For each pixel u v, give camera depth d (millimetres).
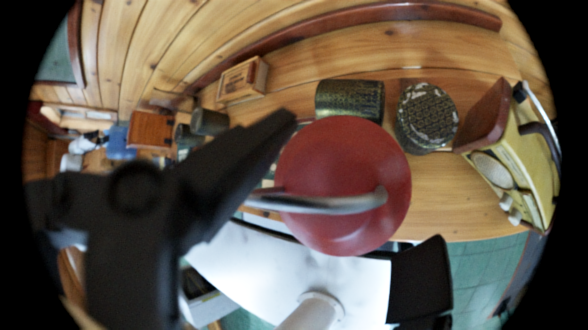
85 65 175
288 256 345
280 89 366
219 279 502
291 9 252
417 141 142
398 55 223
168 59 370
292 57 350
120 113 715
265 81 382
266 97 384
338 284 276
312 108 316
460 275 542
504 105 52
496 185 102
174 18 217
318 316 229
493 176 101
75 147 281
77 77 176
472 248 541
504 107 52
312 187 94
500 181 89
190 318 818
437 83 188
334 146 91
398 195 79
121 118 813
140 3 123
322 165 92
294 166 104
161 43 287
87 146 325
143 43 256
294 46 349
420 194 206
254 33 328
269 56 392
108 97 464
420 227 199
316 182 93
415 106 142
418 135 141
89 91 327
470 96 152
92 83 291
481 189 141
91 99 399
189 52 364
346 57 280
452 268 603
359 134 91
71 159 260
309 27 289
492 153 83
